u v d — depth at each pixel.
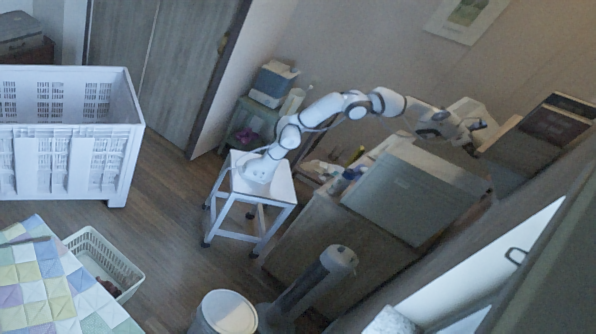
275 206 3.159
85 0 3.618
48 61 3.934
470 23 2.172
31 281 1.849
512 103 2.180
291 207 2.354
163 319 2.445
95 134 2.463
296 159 2.725
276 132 2.260
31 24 3.594
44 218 2.959
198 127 3.232
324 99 2.029
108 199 2.971
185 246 2.841
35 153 2.561
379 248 2.043
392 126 2.682
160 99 3.514
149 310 2.483
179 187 3.256
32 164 2.633
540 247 0.723
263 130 3.471
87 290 1.849
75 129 2.428
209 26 2.816
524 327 0.534
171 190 3.228
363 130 2.835
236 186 2.398
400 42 2.451
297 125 2.174
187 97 3.259
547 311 0.522
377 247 2.049
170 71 3.282
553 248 0.687
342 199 2.096
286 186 2.420
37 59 3.834
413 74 2.469
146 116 3.758
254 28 2.678
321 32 2.774
